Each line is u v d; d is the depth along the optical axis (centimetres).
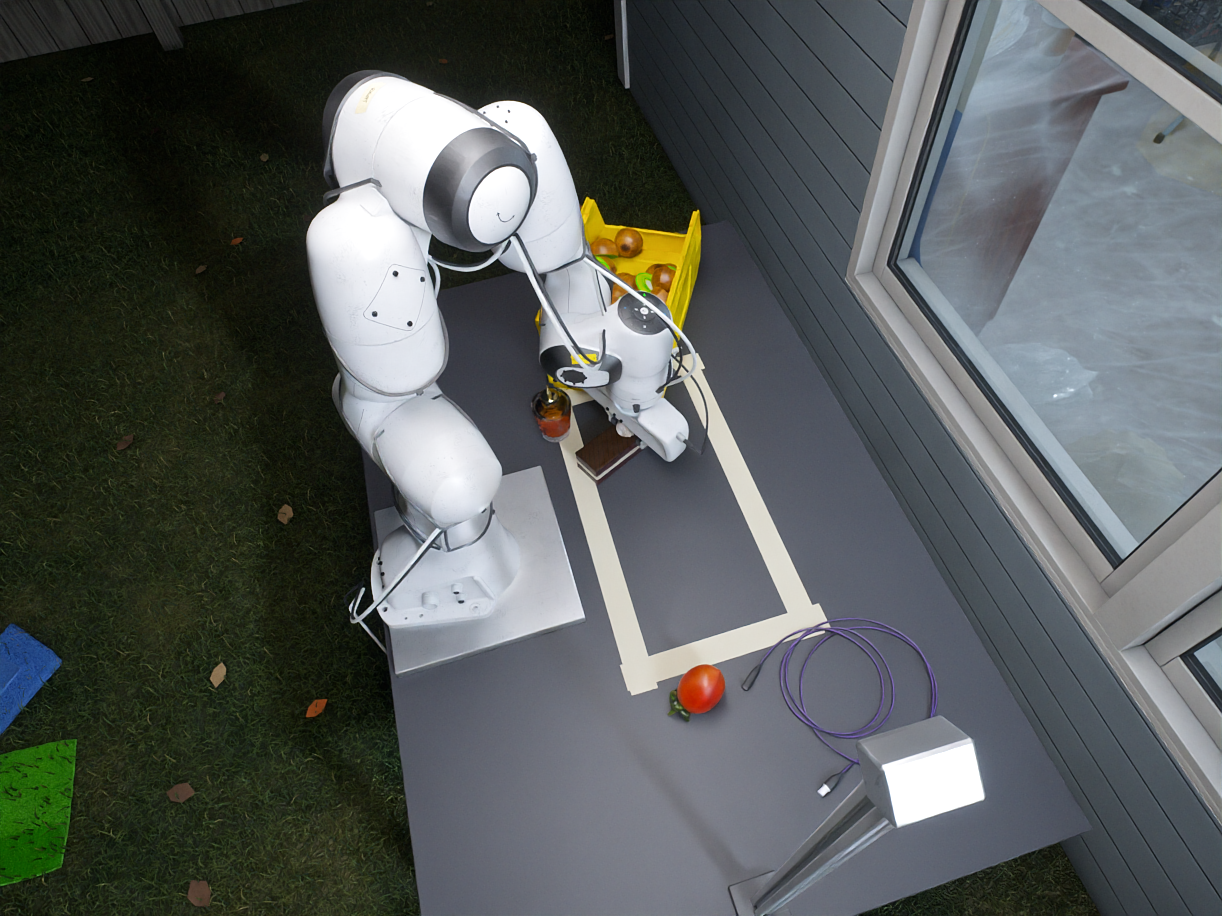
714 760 100.9
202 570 211.9
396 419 85.1
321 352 255.8
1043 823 94.5
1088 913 155.0
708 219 276.0
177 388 250.6
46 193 313.6
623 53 319.0
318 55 365.8
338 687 190.9
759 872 93.3
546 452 130.5
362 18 381.1
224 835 173.1
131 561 213.0
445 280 272.0
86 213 306.8
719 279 151.5
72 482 231.7
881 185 161.8
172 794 178.0
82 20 367.7
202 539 217.5
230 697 191.1
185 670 195.8
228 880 167.9
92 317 272.3
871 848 94.1
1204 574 107.2
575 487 126.1
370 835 171.3
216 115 341.6
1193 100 91.6
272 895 165.7
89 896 167.8
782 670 106.8
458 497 82.4
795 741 101.6
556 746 103.1
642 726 103.9
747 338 142.3
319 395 245.2
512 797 99.9
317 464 229.9
